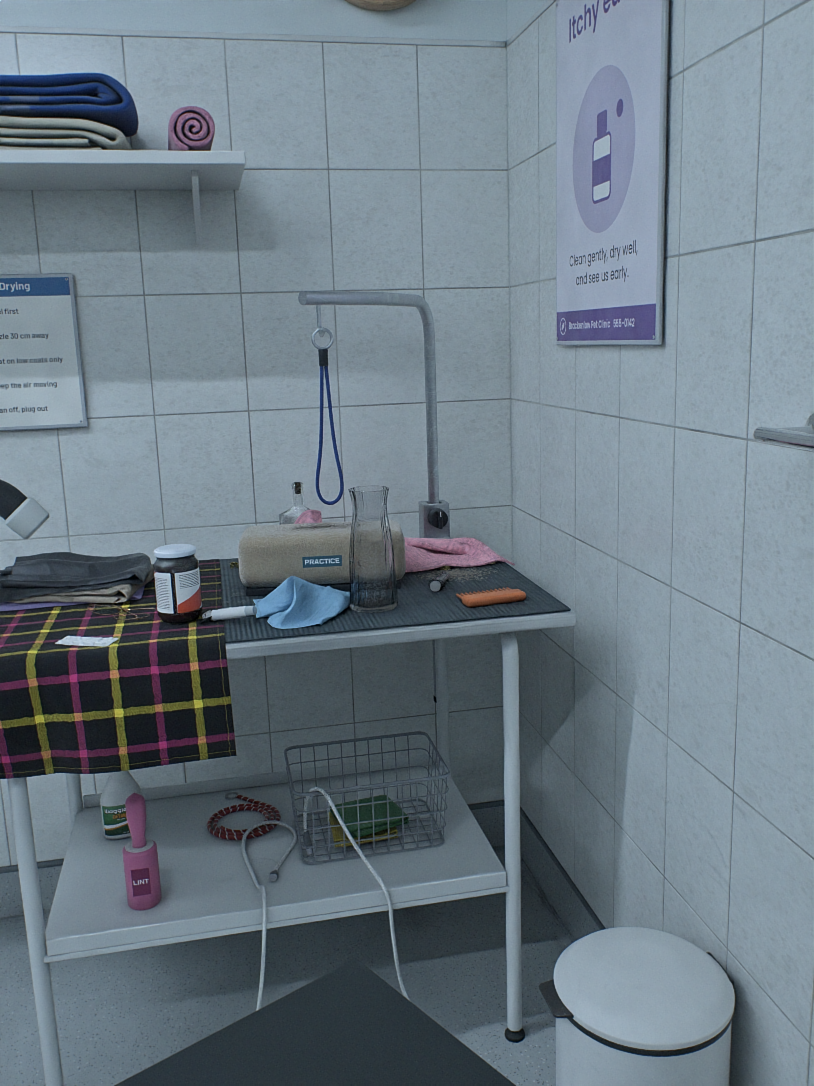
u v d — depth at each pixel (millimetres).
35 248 1947
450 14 2029
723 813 1393
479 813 2407
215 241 2017
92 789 2187
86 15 1887
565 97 1733
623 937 1425
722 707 1374
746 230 1226
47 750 1438
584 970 1361
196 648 1455
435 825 1915
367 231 2078
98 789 2190
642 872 1688
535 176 1953
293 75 1986
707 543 1381
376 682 2282
